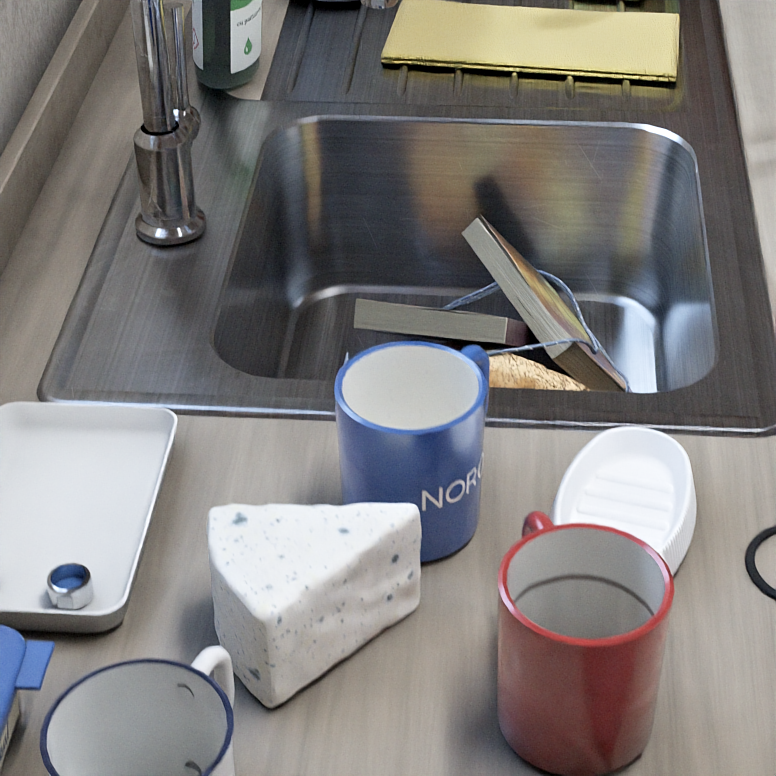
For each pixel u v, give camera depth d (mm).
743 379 1034
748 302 1097
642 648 745
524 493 956
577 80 1359
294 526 836
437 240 1357
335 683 845
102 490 960
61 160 1261
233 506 850
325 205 1345
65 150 1273
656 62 1361
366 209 1347
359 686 843
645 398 1020
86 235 1178
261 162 1256
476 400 870
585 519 921
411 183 1331
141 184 1147
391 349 910
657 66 1355
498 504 949
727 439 992
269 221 1282
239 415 1014
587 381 1192
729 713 826
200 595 895
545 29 1417
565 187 1322
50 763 700
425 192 1334
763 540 921
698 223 1187
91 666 856
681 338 1213
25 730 823
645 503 928
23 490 961
